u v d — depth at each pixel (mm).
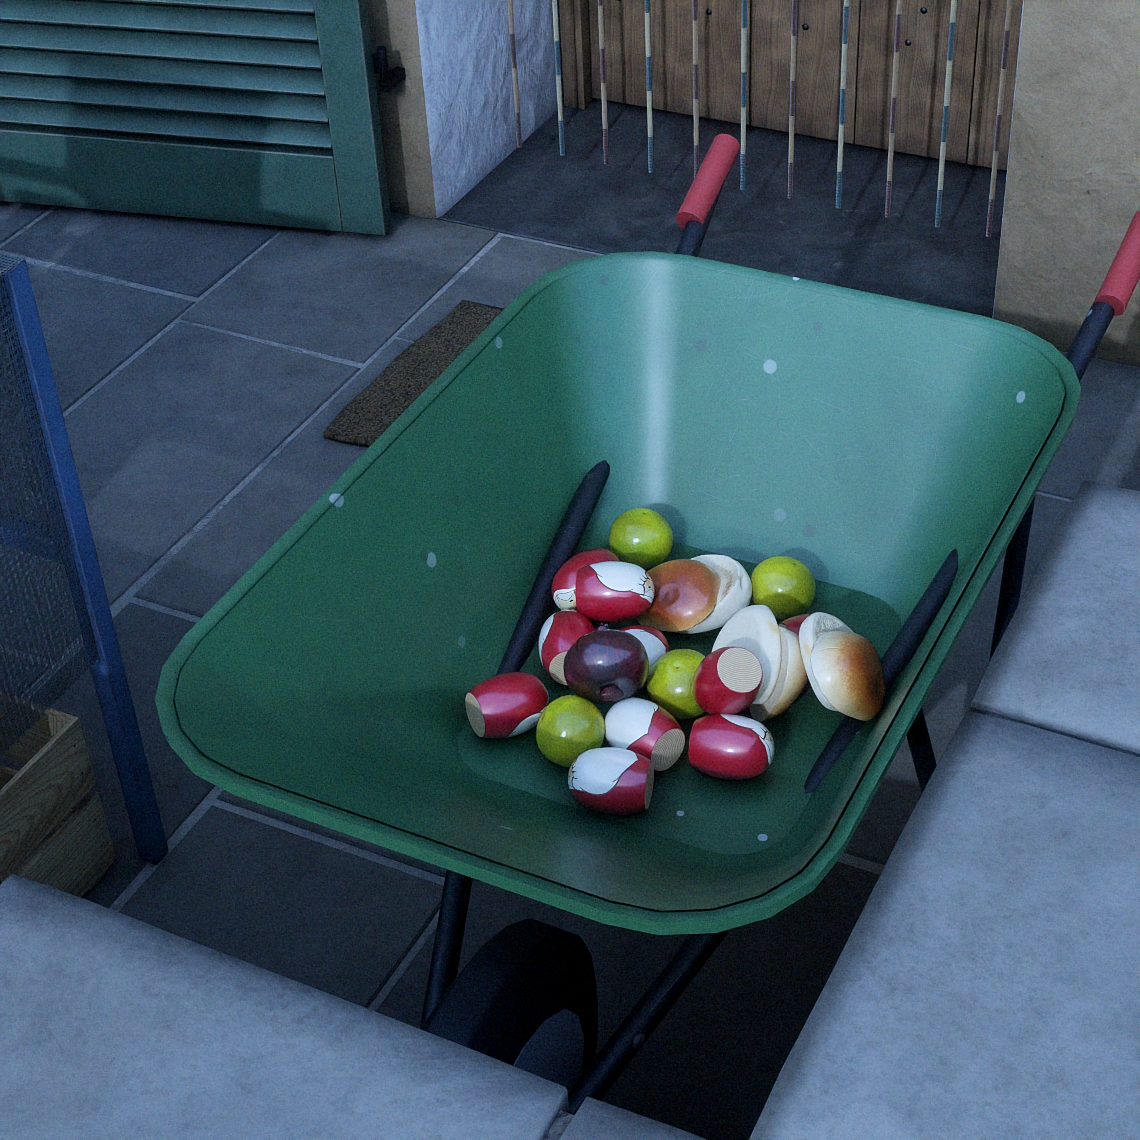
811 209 3380
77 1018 1398
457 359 1997
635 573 1964
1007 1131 1290
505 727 1882
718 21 3520
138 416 2985
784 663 1863
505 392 2042
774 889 1435
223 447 2912
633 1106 1982
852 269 3221
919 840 1494
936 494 2038
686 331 2135
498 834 1609
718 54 3558
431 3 3217
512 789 1857
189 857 2277
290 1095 1338
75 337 3171
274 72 3241
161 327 3182
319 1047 1368
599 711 1867
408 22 3201
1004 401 1989
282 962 2149
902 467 2053
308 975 2133
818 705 1932
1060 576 1727
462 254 3320
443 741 1903
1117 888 1446
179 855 2280
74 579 2016
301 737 1730
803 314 2080
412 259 3314
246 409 2987
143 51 3256
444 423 1958
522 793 1850
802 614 1948
